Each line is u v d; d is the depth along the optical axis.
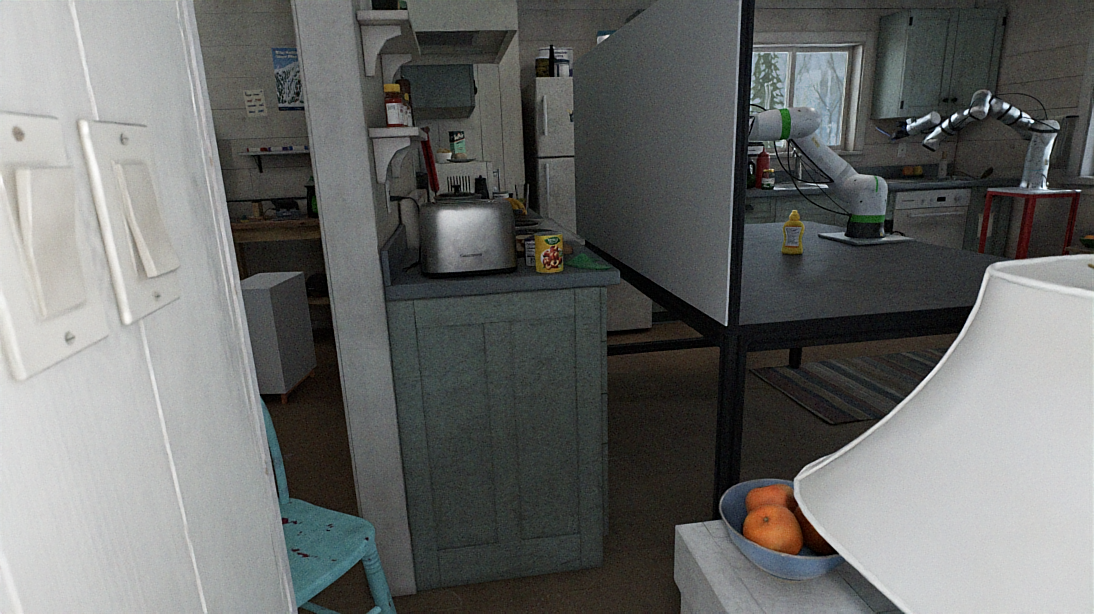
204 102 0.479
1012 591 0.291
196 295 0.442
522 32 4.171
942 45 4.312
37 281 0.263
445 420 1.631
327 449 2.621
